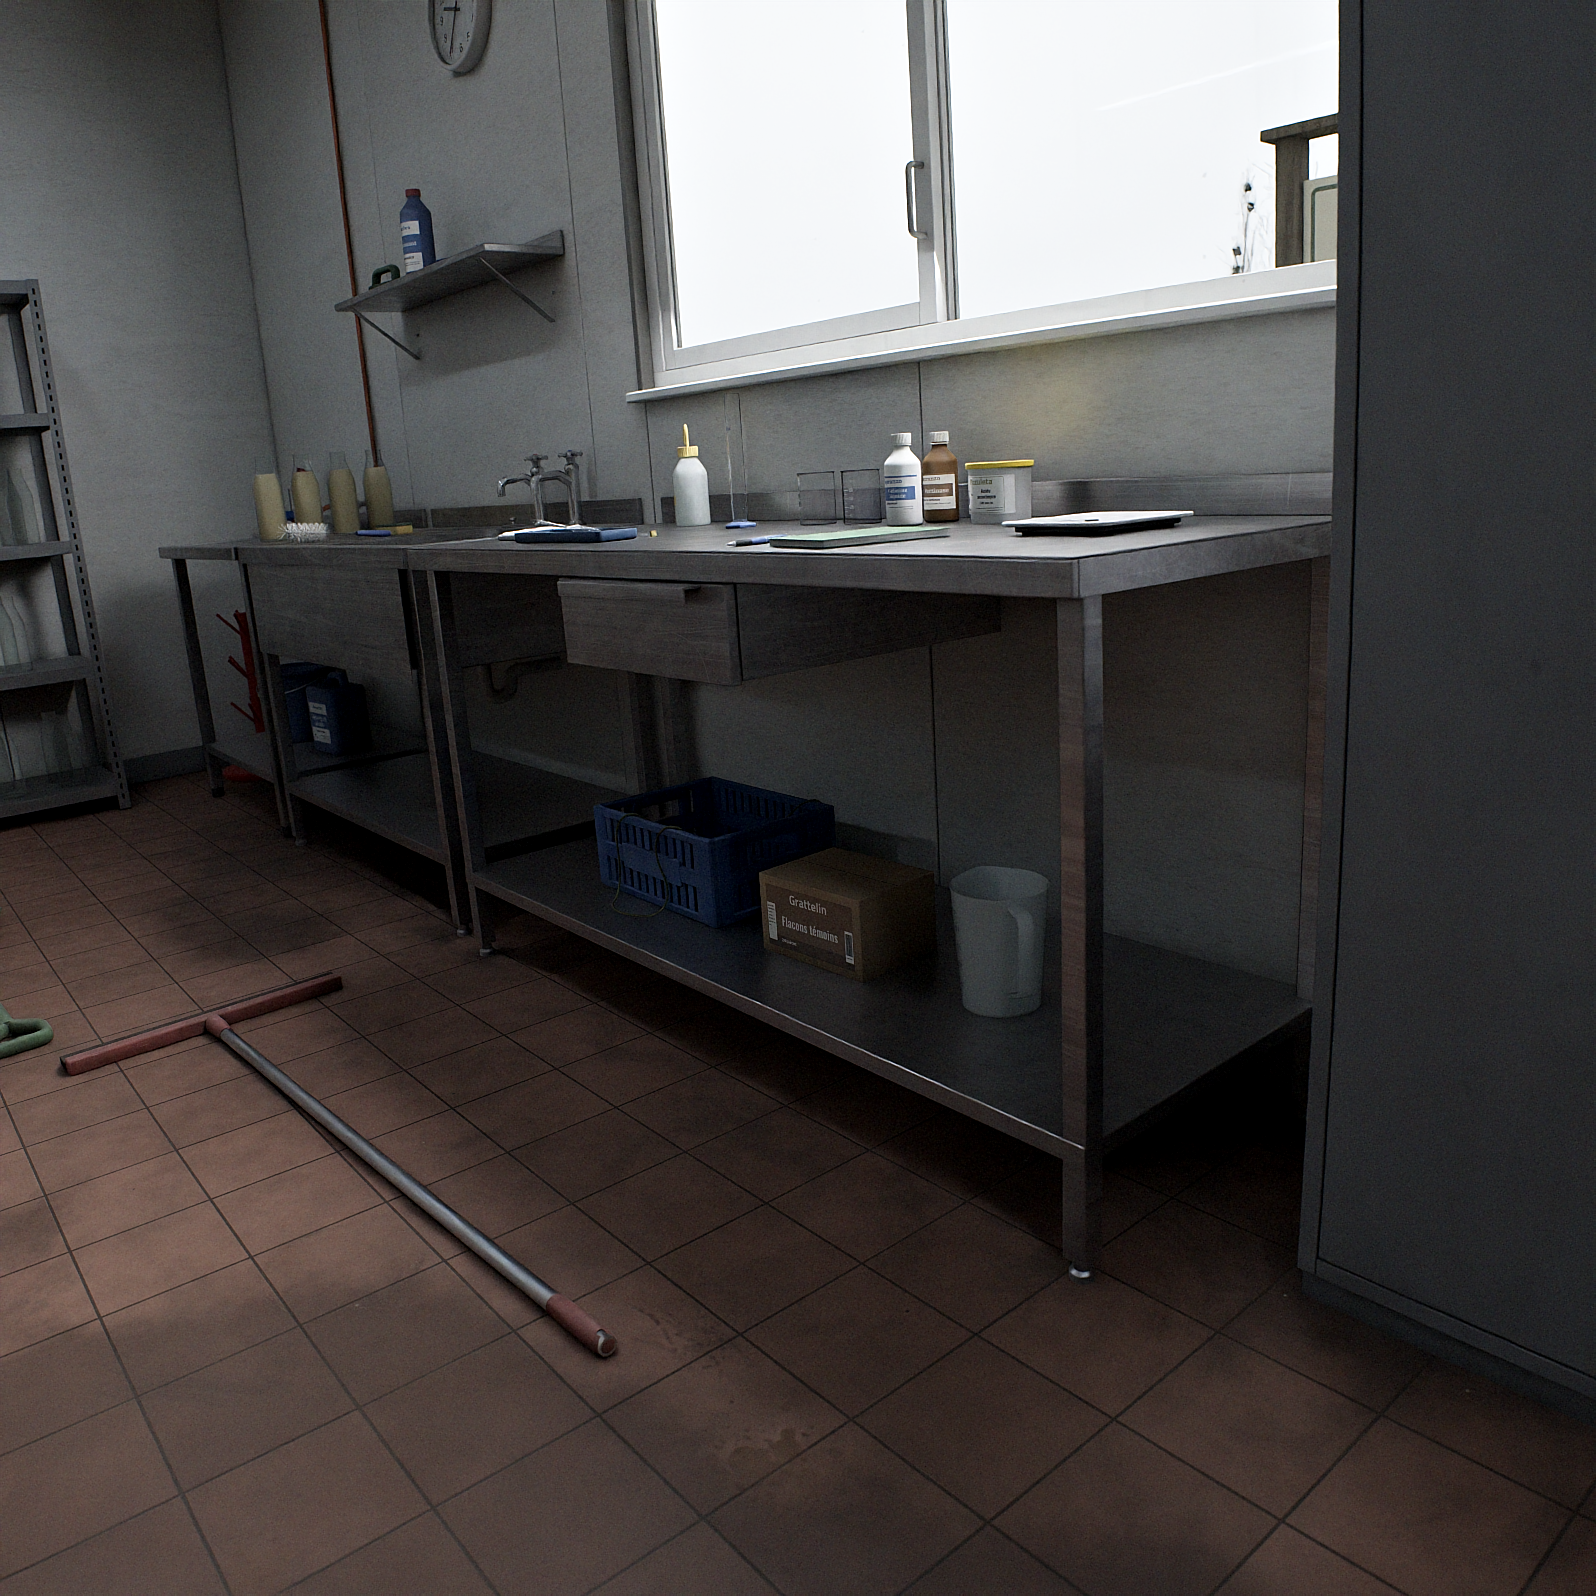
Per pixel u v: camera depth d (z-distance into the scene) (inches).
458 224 135.89
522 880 104.34
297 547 124.78
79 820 168.08
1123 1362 55.42
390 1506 49.67
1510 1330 50.78
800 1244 65.87
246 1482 51.18
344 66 150.17
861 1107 79.72
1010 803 91.02
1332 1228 56.61
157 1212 72.02
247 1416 55.10
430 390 149.10
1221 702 75.93
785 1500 49.03
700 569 70.67
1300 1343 55.63
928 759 96.63
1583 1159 47.18
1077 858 55.56
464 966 107.57
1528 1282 49.80
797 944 83.27
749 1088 83.15
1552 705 44.92
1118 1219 66.07
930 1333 58.30
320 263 167.33
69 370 174.85
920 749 97.08
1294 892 74.70
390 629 110.80
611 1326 60.21
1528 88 41.07
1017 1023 72.22
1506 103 41.71
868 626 77.29
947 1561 45.63
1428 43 43.18
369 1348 59.43
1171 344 73.40
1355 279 47.15
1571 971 46.24
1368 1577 43.31
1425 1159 52.38
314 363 175.81
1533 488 43.88
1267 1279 60.24
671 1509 48.90
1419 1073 51.86
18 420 157.02
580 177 116.25
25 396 171.59
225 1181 75.11
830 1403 54.22
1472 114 42.63
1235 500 71.80
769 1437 52.45
